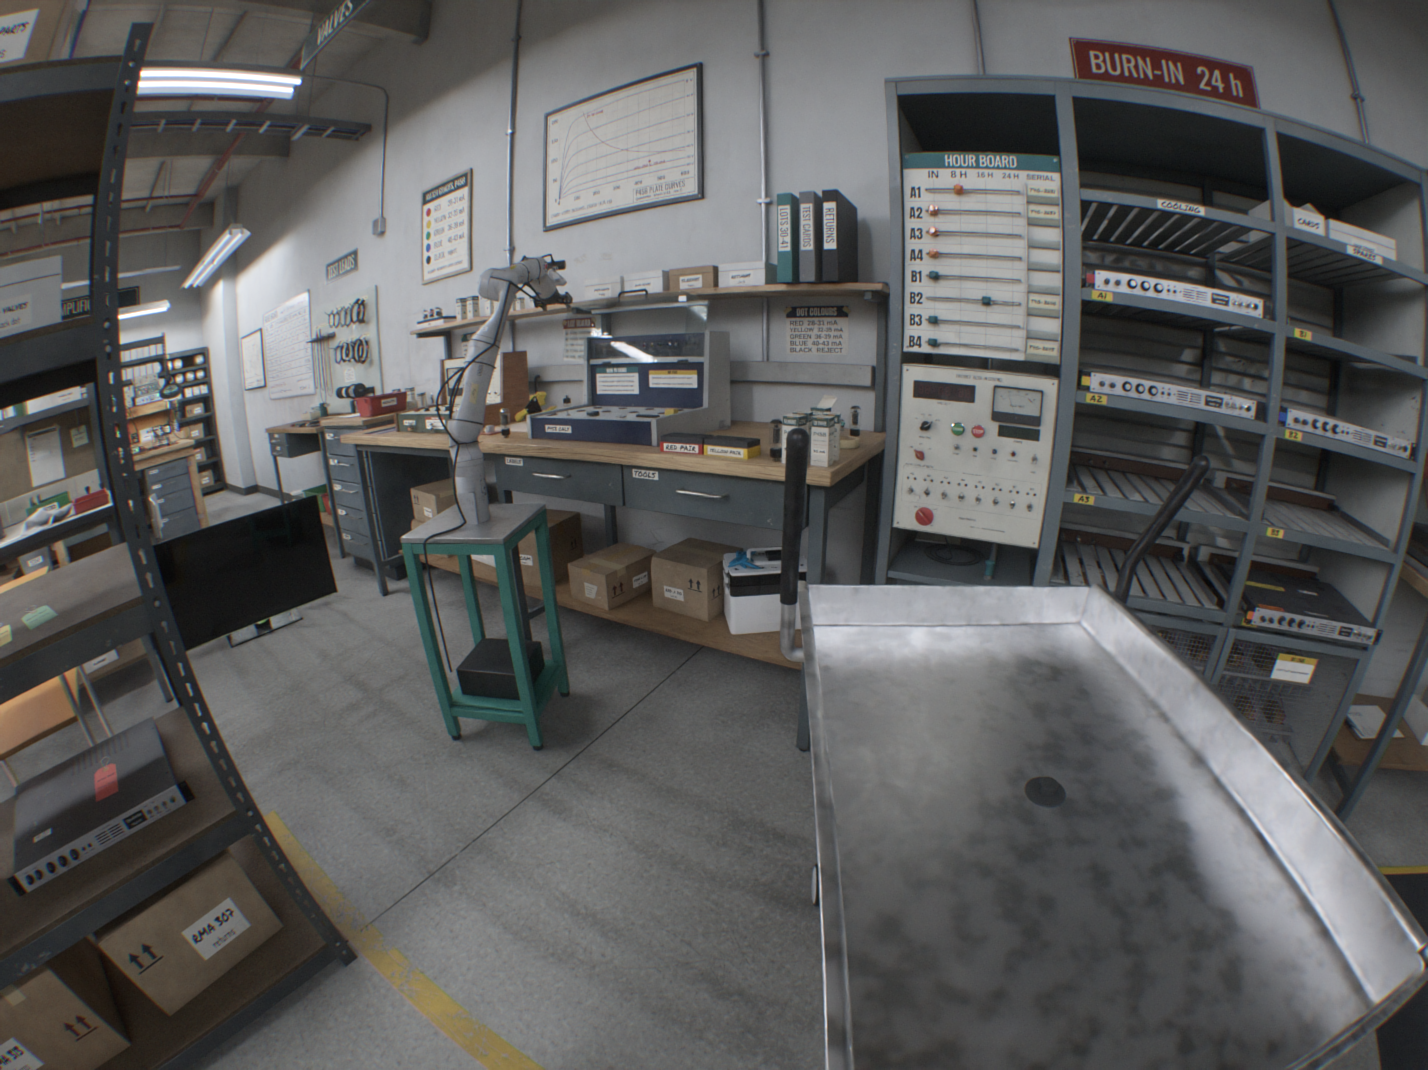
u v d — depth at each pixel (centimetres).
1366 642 80.6
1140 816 52.0
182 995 54.0
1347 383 101.3
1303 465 123.2
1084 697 76.7
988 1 124.5
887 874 50.8
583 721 185.4
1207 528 147.8
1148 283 95.7
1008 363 170.0
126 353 337.8
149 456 318.2
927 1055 31.2
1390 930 18.2
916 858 52.4
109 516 136.4
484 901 112.5
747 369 210.5
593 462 172.2
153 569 56.4
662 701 197.7
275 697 181.3
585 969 97.9
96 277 39.4
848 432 193.5
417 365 313.5
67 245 272.7
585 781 157.3
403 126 265.7
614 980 95.8
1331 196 82.2
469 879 118.3
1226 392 121.2
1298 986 23.3
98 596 53.1
